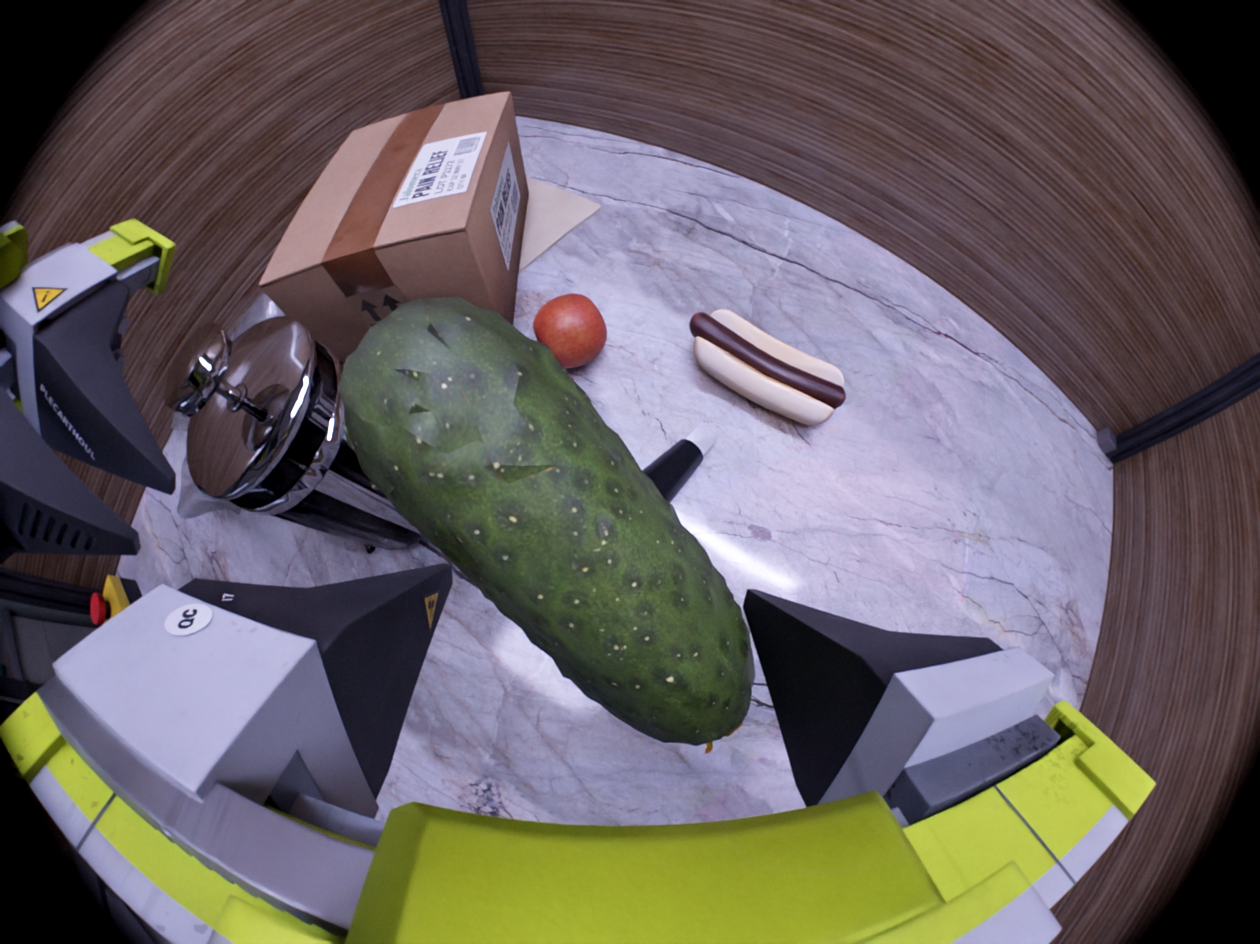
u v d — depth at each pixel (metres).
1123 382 0.298
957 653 0.058
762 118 0.372
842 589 0.321
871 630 0.074
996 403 0.384
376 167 0.257
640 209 0.438
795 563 0.327
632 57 0.357
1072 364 0.356
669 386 0.368
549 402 0.074
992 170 0.255
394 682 0.066
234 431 0.136
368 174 0.254
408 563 0.317
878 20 0.186
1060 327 0.335
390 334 0.065
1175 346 0.191
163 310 0.261
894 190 0.362
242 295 0.371
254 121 0.228
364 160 0.263
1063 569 0.327
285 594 0.054
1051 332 0.352
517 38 0.366
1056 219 0.239
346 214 0.237
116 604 0.223
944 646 0.061
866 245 0.443
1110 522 0.346
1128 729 0.179
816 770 0.062
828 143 0.359
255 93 0.200
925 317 0.413
